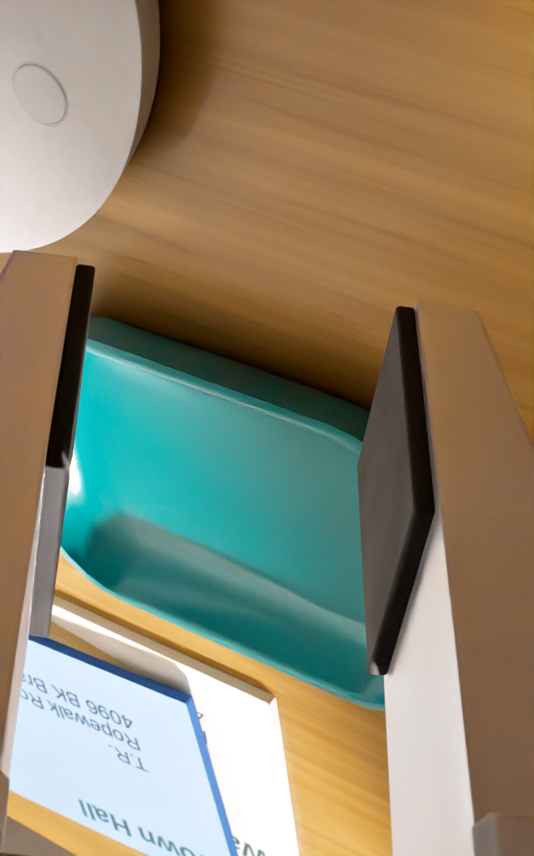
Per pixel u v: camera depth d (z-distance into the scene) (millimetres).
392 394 183
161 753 643
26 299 177
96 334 506
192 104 453
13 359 169
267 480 521
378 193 434
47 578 169
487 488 165
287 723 604
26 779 726
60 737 684
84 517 580
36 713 683
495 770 137
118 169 457
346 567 523
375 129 422
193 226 481
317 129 433
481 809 134
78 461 568
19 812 781
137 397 534
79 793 704
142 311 516
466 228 424
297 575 540
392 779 167
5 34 452
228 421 515
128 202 491
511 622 151
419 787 154
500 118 398
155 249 496
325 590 536
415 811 155
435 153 416
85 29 434
